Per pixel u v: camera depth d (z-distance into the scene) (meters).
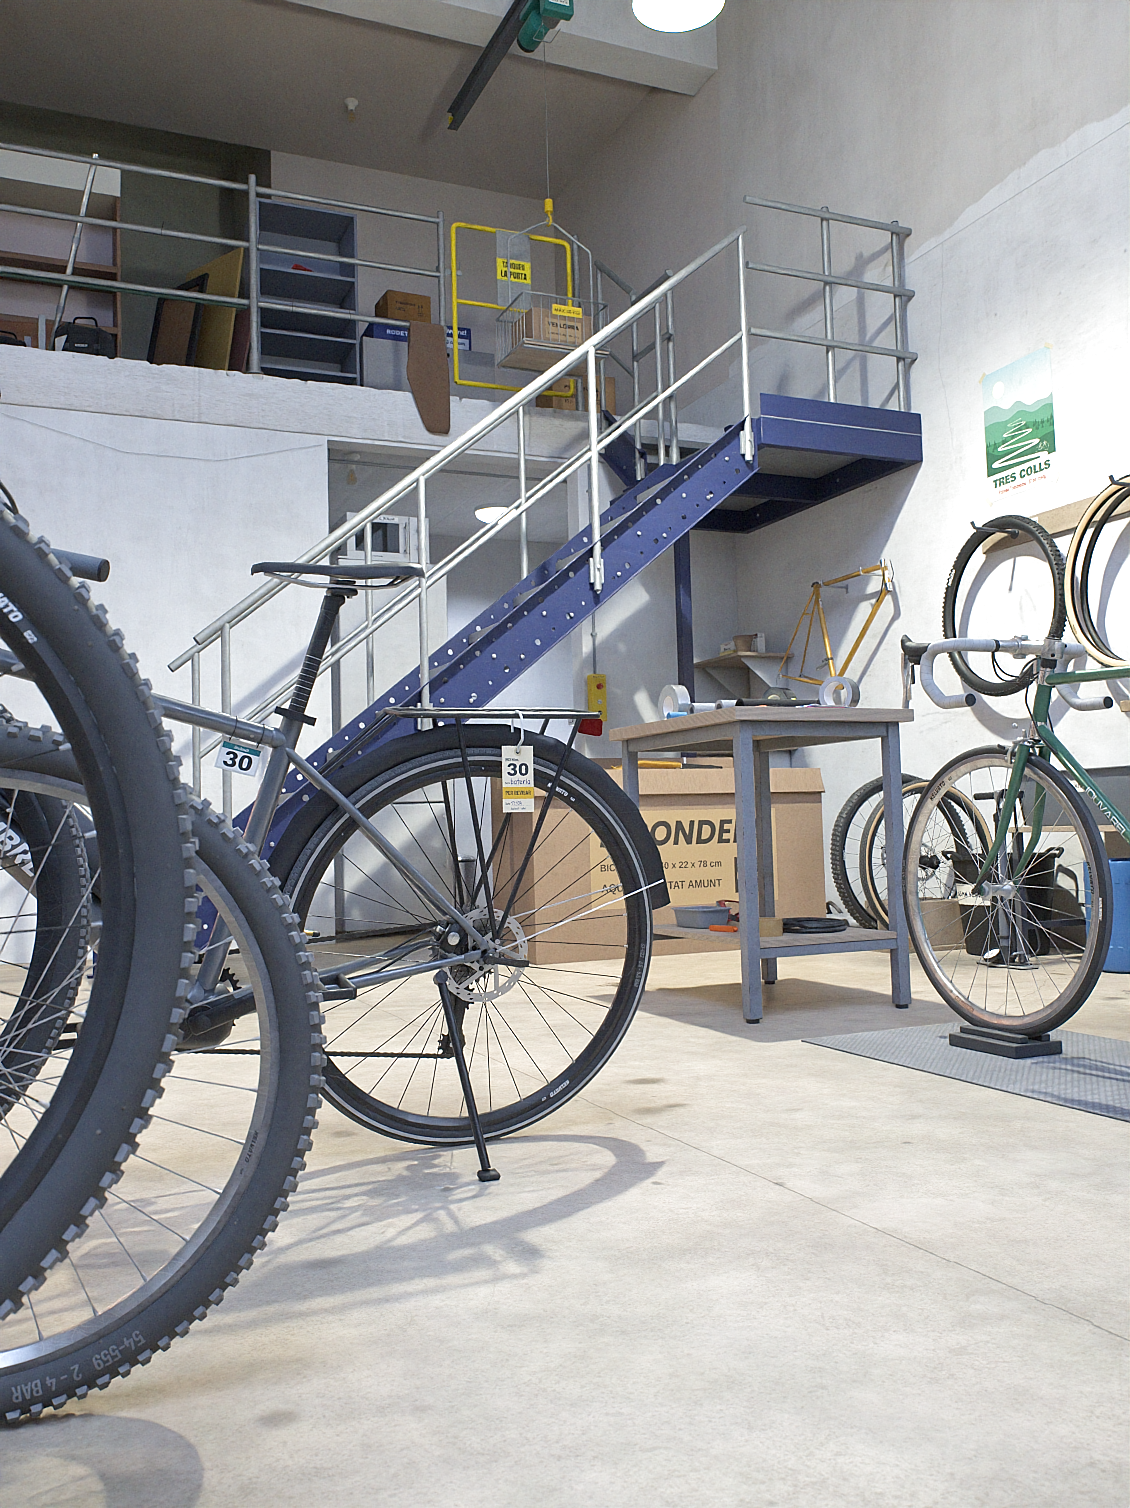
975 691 5.661
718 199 7.694
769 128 7.182
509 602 5.940
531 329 6.416
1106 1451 1.096
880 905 5.225
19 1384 1.194
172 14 7.590
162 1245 1.724
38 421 6.018
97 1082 0.917
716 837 5.510
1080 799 2.756
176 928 0.944
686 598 6.308
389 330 7.820
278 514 6.444
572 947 5.200
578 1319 1.423
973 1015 3.046
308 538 6.498
